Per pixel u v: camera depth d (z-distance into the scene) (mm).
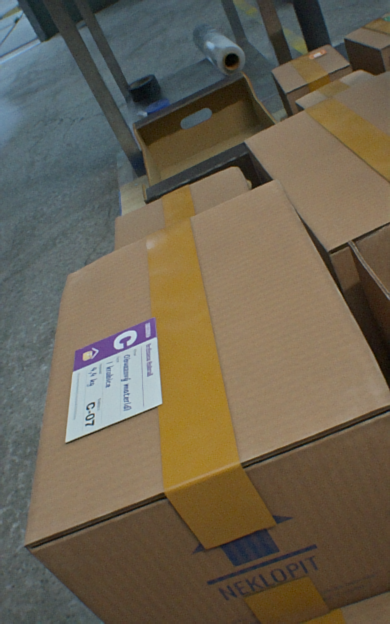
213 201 920
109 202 2220
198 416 400
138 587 414
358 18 2658
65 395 481
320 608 449
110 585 409
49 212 2398
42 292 1884
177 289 531
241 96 1566
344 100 953
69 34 1569
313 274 469
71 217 2262
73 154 2860
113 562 396
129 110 2256
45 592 1019
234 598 433
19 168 3058
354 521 399
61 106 3727
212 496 369
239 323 460
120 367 475
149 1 5482
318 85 1363
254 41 3060
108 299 569
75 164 2731
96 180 2457
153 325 501
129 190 1647
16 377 1570
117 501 375
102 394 458
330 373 384
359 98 936
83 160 2727
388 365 767
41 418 1392
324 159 831
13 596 1040
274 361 413
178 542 392
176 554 399
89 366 494
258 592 432
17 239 2318
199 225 609
